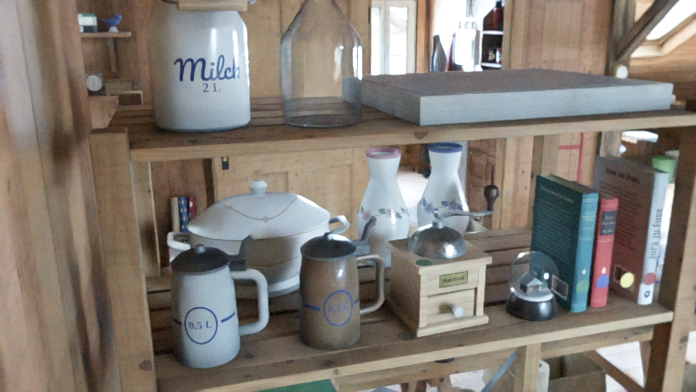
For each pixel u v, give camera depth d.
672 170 6.561
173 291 0.820
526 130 0.814
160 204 3.819
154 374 0.776
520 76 1.048
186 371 0.825
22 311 0.477
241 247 0.832
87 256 0.901
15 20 0.602
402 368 1.801
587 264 0.959
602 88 0.884
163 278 1.123
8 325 0.438
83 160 0.945
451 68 6.596
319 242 0.864
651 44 6.328
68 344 0.716
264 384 0.807
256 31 3.546
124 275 0.716
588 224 0.938
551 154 1.304
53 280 0.667
